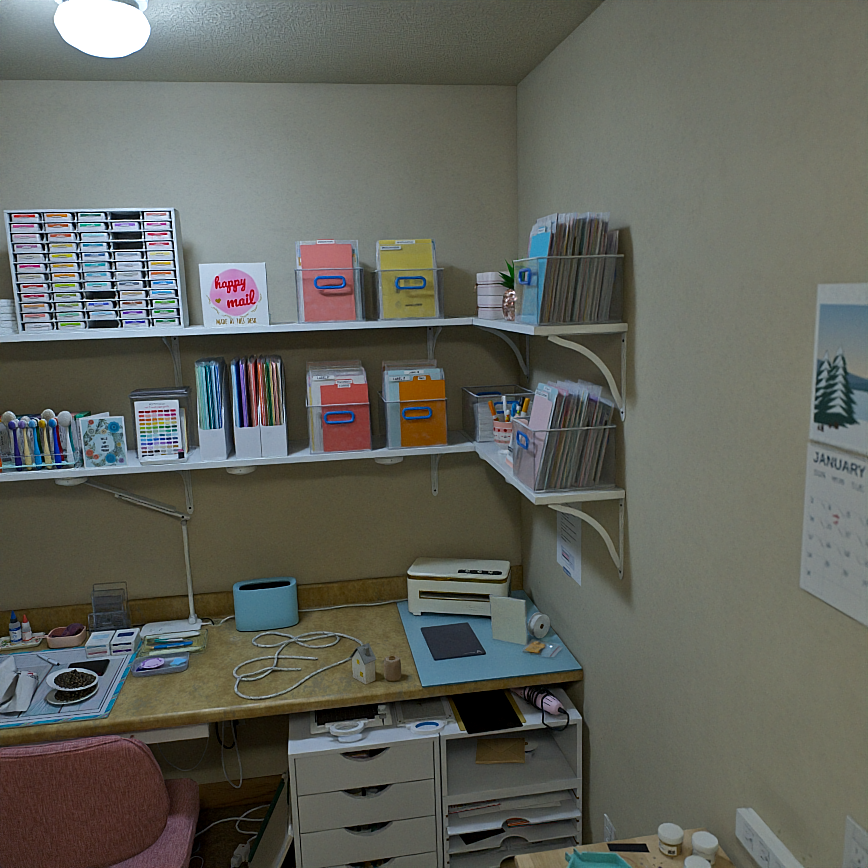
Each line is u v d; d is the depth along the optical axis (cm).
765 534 129.0
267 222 248.8
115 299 221.5
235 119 242.0
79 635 247.1
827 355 110.5
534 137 238.8
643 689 182.1
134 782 180.0
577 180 204.8
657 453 167.3
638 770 187.9
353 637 246.1
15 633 248.5
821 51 108.5
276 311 254.0
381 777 212.5
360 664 218.2
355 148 249.3
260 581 261.2
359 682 219.1
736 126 130.3
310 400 235.8
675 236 153.6
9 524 251.7
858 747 109.5
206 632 254.8
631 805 193.6
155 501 252.7
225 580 266.7
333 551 271.2
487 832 226.5
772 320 123.5
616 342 185.6
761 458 128.8
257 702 210.0
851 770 111.3
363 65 226.3
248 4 176.1
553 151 222.2
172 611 263.4
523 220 255.6
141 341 248.7
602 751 211.7
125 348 248.3
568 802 227.4
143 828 184.7
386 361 262.8
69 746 174.1
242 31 194.0
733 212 132.7
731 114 131.6
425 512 274.3
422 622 255.9
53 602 258.3
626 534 186.6
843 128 105.1
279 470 263.2
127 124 237.2
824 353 111.1
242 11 180.3
